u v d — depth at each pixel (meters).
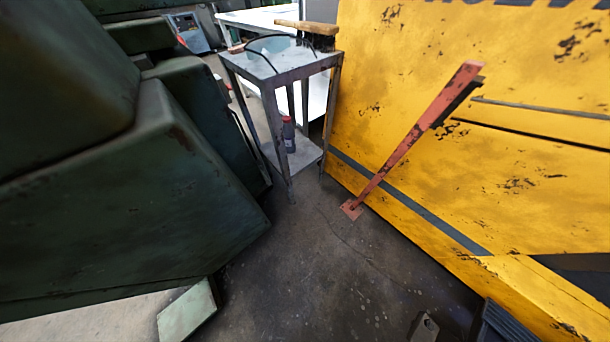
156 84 0.304
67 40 0.162
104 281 0.310
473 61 0.235
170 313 0.598
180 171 0.269
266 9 1.244
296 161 0.721
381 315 0.612
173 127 0.218
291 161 0.723
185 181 0.289
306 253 0.770
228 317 0.627
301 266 0.735
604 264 0.390
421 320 0.575
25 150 0.147
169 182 0.268
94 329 0.613
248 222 0.607
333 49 0.398
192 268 0.542
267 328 0.602
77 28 0.192
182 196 0.307
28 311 0.242
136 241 0.301
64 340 0.595
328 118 0.551
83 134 0.167
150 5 0.390
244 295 0.672
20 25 0.119
